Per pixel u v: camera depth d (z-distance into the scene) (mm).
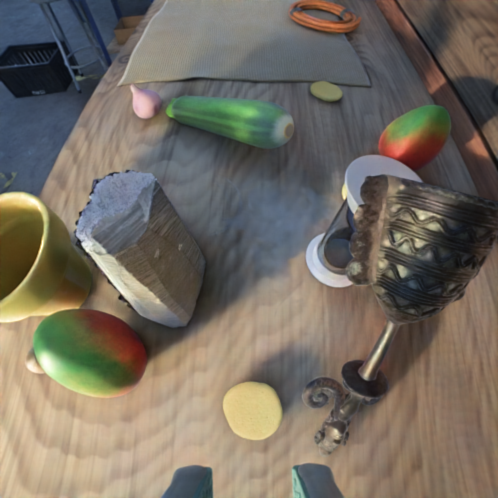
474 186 298
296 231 266
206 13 490
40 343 136
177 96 357
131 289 145
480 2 281
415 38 408
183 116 298
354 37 455
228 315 232
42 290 157
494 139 268
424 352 216
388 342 132
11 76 1581
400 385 205
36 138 1529
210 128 277
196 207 276
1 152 1485
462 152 320
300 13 457
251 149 310
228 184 289
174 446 187
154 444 187
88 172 299
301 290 241
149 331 225
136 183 133
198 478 68
